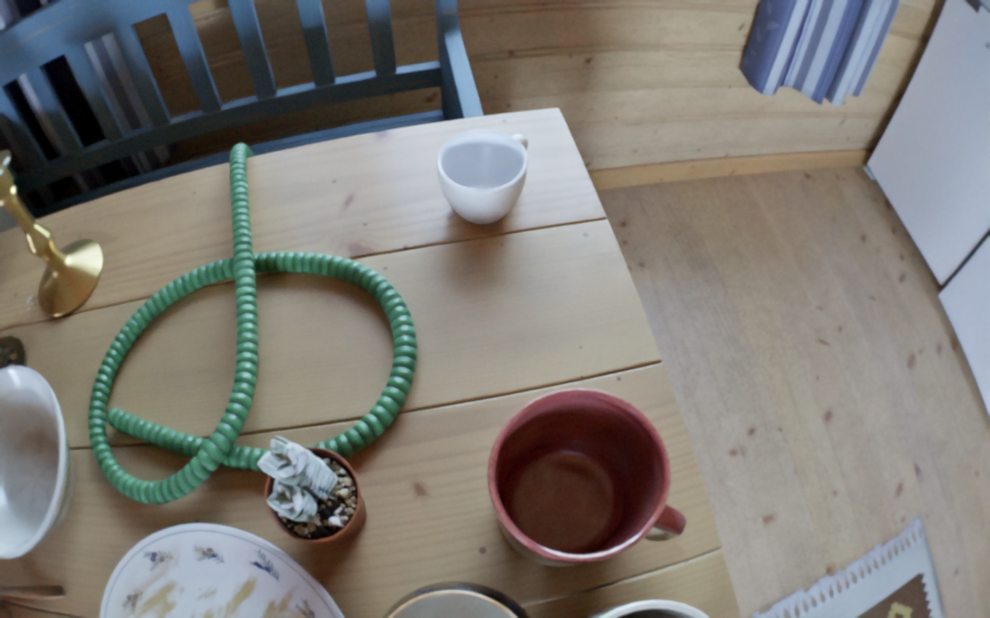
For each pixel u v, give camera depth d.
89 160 0.793
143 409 0.352
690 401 1.141
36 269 0.421
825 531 0.962
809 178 1.517
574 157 0.484
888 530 0.941
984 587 0.797
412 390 0.367
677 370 1.181
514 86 1.144
